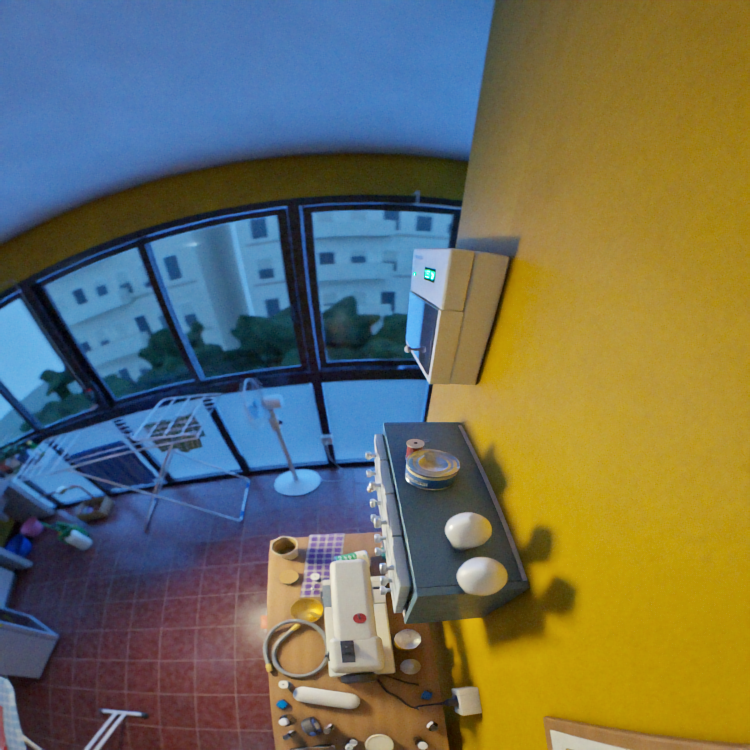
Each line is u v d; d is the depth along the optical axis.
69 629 1.694
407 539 0.467
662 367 0.142
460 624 0.843
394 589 0.552
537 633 0.428
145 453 1.837
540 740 0.413
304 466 2.302
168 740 1.445
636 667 0.238
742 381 0.090
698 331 0.093
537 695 0.430
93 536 2.034
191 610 1.806
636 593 0.238
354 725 0.901
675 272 0.065
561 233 0.107
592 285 0.141
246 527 2.080
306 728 0.833
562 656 0.364
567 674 0.353
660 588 0.210
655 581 0.215
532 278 0.202
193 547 2.002
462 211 0.185
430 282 0.303
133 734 1.435
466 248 0.270
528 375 0.317
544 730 0.404
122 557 1.955
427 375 0.469
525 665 0.470
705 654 0.166
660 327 0.118
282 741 0.867
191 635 1.737
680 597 0.190
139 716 1.491
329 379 1.504
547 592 0.393
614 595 0.267
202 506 2.160
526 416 0.356
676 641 0.194
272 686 0.944
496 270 0.228
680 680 0.187
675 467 0.173
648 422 0.182
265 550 2.003
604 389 0.211
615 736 0.239
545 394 0.300
